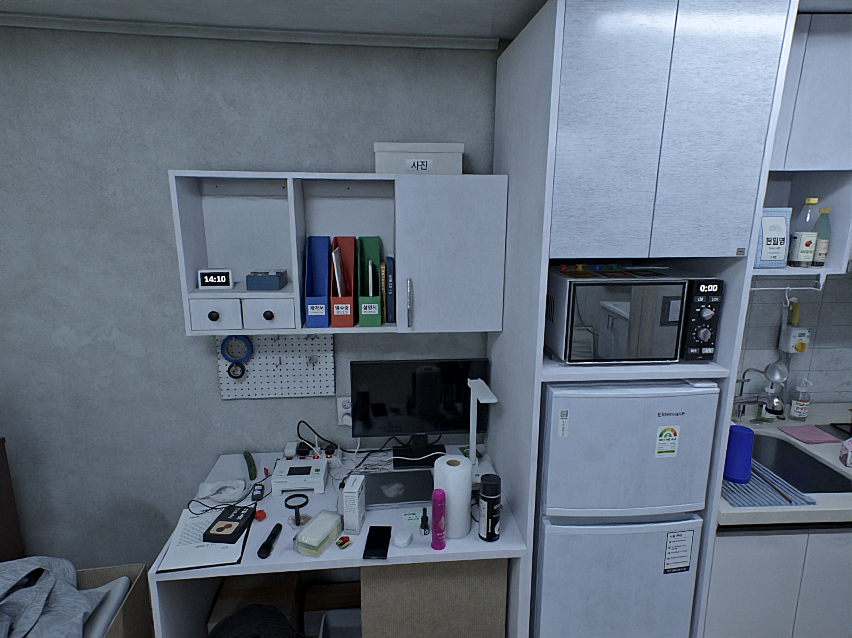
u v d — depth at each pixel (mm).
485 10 1627
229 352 2075
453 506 1637
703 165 1416
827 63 1727
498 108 1924
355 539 1663
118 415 2116
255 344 2078
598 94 1349
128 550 2253
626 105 1362
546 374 1516
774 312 2277
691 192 1430
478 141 2000
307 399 2174
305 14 1681
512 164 1730
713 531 1686
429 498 1843
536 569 1735
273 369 2108
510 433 1813
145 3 1623
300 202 1891
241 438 2186
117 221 1950
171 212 1959
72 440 2123
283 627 1745
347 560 1578
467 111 1972
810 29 1698
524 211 1593
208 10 1666
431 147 1777
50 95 1840
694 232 1456
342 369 2158
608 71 1338
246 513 1738
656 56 1341
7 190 1895
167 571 1527
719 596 1745
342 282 1967
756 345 2305
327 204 1989
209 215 1960
